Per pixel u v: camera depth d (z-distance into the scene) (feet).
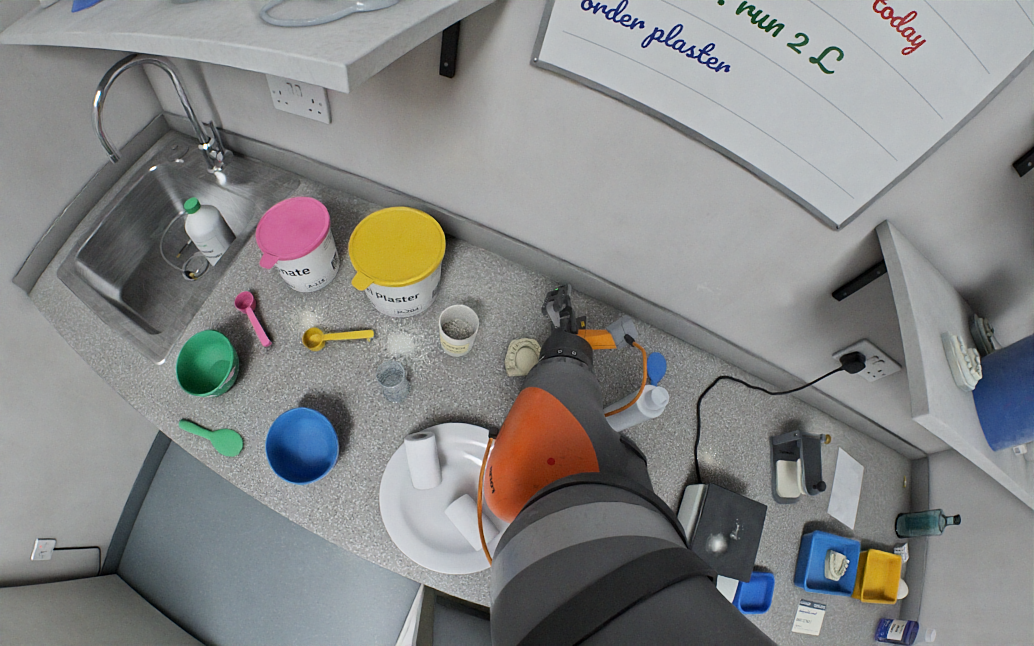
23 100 0.847
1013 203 0.778
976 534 1.682
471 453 1.872
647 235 1.898
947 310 1.096
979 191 0.855
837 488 2.340
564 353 1.580
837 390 2.349
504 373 2.134
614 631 0.451
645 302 2.325
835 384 2.301
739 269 1.838
